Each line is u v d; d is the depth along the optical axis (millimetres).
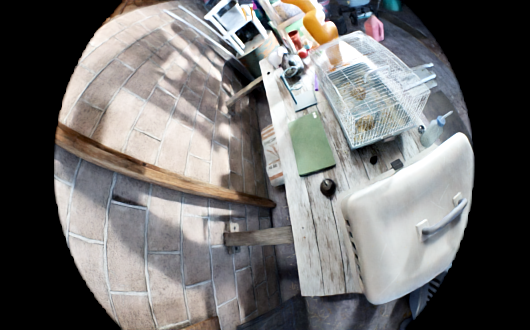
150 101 656
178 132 816
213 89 1327
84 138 257
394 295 129
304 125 704
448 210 110
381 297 145
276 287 1117
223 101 1433
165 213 589
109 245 285
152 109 663
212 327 432
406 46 930
